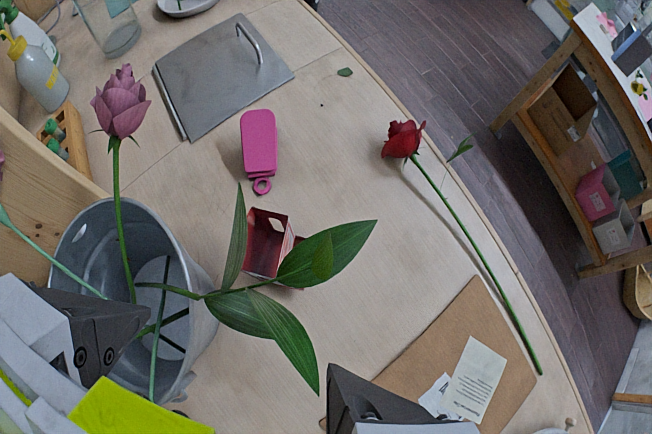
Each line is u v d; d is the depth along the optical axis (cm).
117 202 18.4
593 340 123.1
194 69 40.3
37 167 17.3
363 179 38.0
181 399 18.0
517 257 134.2
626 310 132.1
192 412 26.9
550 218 144.5
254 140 34.2
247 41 42.9
